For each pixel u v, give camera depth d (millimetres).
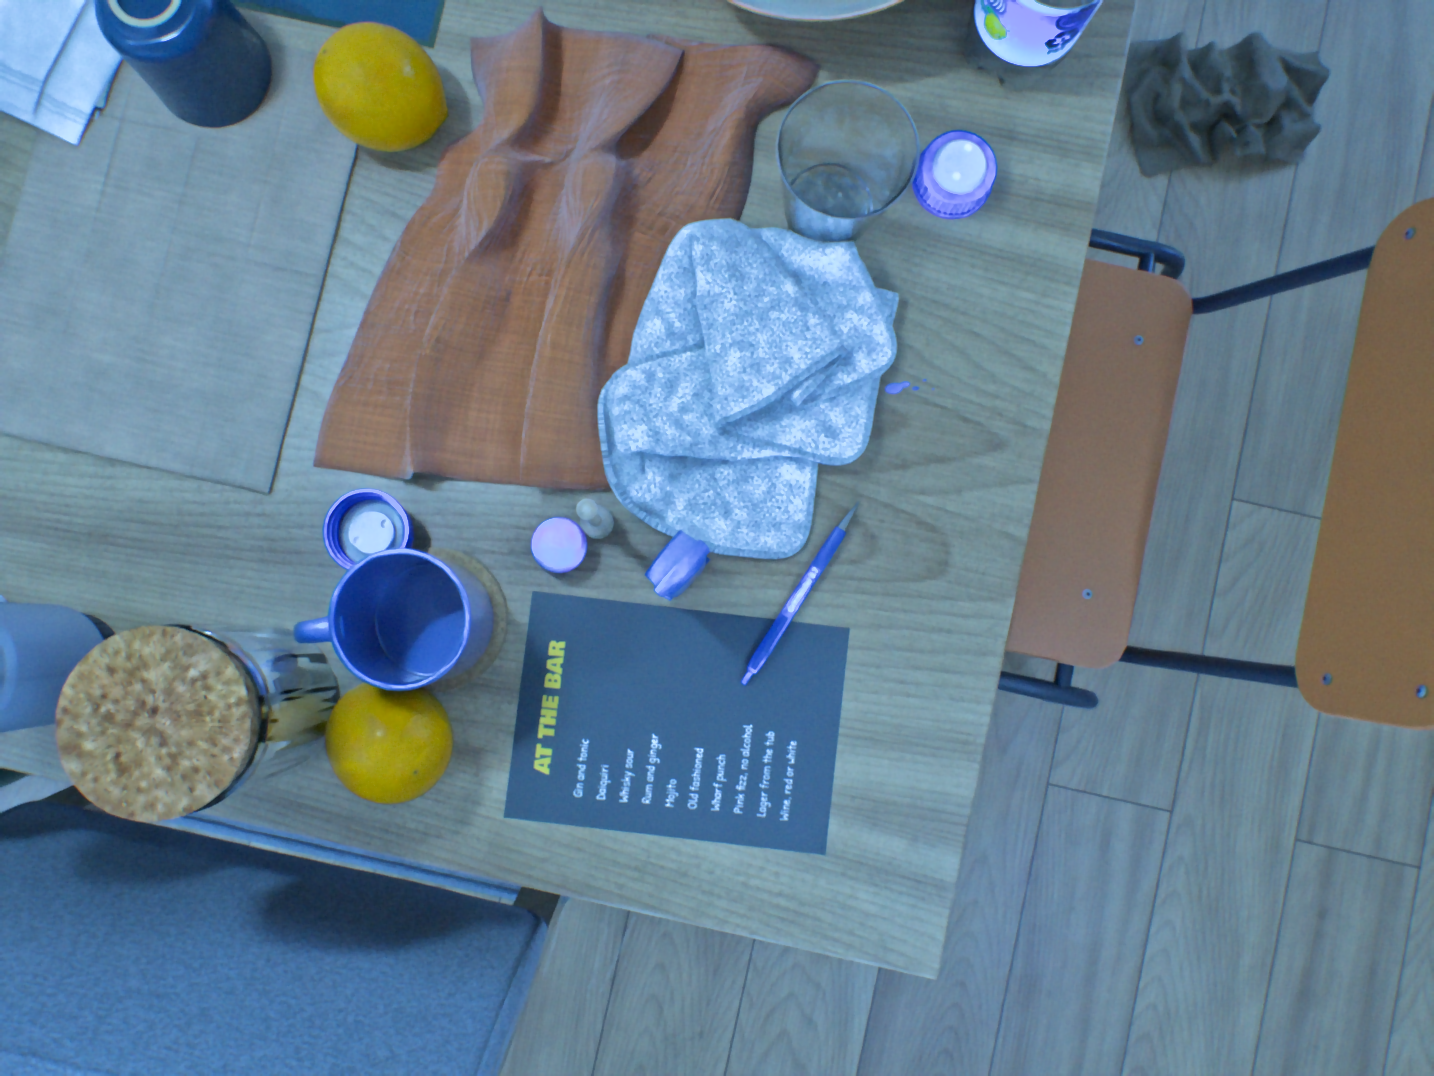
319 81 754
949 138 801
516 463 806
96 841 889
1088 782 1542
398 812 790
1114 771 1543
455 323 785
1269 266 1593
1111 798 1540
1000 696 1548
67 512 802
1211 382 1581
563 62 826
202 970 731
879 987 1520
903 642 803
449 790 792
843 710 799
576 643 799
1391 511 844
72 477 804
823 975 1520
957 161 793
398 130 769
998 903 1529
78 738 617
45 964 698
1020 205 825
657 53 820
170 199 814
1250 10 1618
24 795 1524
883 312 799
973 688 801
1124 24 835
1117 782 1542
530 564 803
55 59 806
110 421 802
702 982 1518
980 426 814
